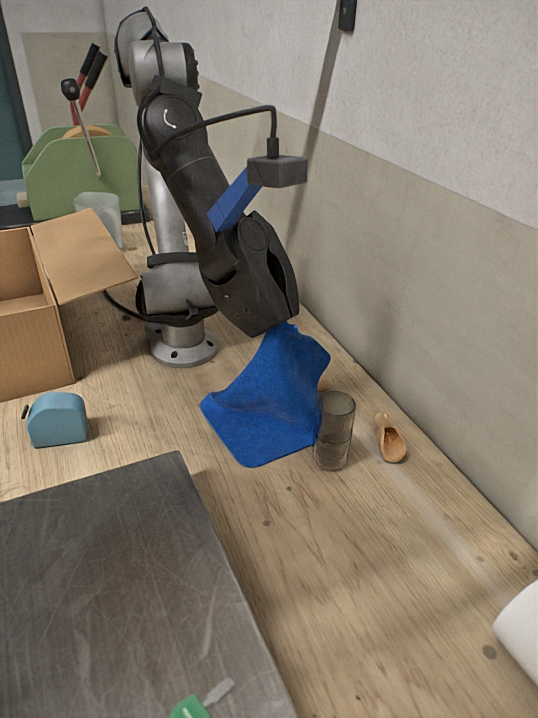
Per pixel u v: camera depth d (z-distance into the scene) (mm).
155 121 560
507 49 458
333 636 469
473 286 555
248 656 403
